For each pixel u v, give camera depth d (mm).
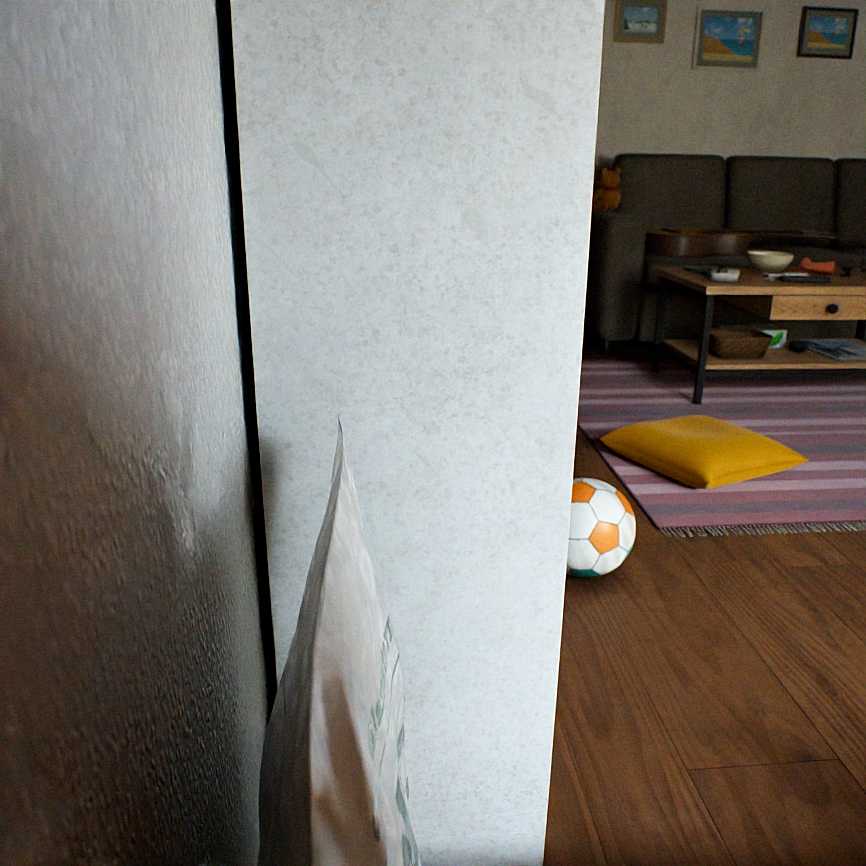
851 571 1635
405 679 822
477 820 895
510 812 895
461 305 694
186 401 505
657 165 3735
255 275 672
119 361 372
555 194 668
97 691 332
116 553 362
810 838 979
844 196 3836
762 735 1162
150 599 415
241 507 704
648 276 3352
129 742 373
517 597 798
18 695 258
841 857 950
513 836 907
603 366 3250
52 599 288
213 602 575
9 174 258
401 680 580
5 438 254
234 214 693
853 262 3408
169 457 460
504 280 689
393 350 703
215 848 557
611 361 3332
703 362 2695
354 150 644
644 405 2733
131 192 393
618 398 2812
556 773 1090
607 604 1513
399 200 660
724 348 2784
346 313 689
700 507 1927
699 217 3772
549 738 862
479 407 727
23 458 267
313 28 611
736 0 3837
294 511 748
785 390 2930
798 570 1640
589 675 1302
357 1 607
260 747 780
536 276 690
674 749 1135
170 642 453
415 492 751
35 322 278
